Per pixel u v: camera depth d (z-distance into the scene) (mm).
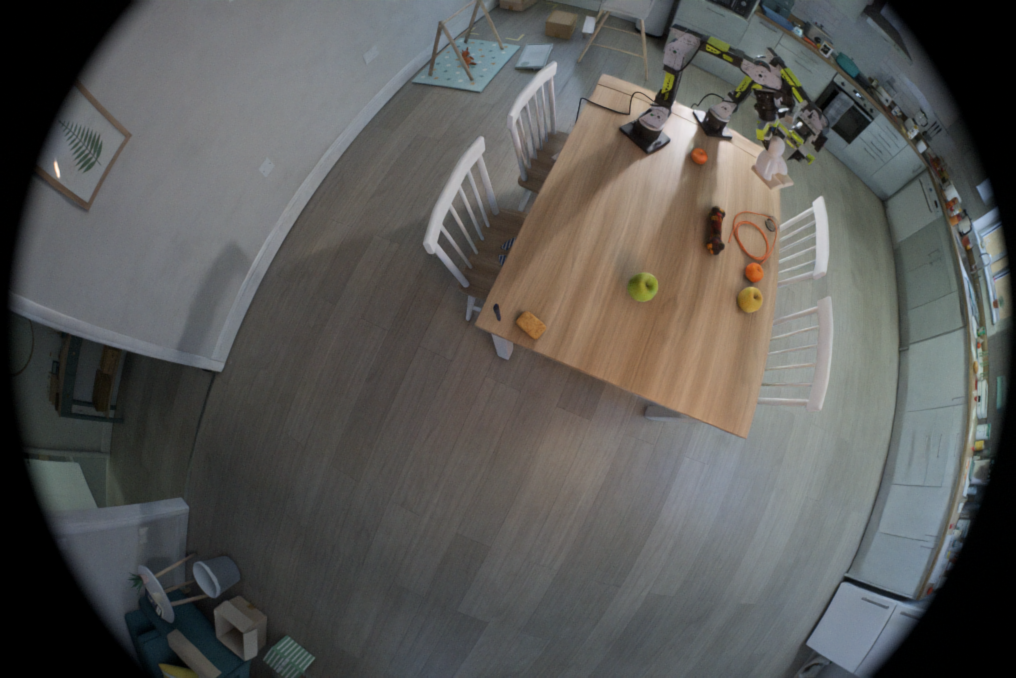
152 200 796
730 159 1006
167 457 1451
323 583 1325
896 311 1634
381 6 1365
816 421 1482
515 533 1417
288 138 1437
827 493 1363
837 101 1427
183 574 1210
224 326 1536
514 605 1321
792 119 543
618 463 1485
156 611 655
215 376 1589
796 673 925
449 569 1371
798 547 1294
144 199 750
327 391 1574
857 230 1804
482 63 2101
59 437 750
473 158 943
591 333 862
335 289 1697
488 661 1224
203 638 837
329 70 1400
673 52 636
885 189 1743
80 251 481
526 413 1547
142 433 1479
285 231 1766
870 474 1350
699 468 1463
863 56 1020
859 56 1062
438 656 1229
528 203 1793
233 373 1595
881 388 1495
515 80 2056
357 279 1707
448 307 1664
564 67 2101
